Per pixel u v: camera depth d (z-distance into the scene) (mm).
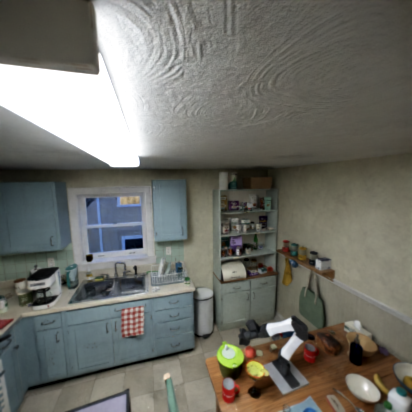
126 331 2070
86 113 344
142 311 2088
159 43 268
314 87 400
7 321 1692
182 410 1814
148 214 2624
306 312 2276
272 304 2906
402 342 1468
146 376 2141
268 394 1242
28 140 819
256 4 211
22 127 638
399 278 1467
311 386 1285
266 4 212
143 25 237
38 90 258
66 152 1135
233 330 2797
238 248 2731
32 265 2345
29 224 2024
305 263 2177
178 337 2295
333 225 1981
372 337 1670
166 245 2742
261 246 2976
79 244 2445
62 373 2004
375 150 1246
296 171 2447
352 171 1767
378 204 1577
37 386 2045
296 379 1308
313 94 432
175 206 2398
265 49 283
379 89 413
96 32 208
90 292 2381
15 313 1837
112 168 2334
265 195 3032
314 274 2244
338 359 1476
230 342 2584
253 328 1404
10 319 1718
